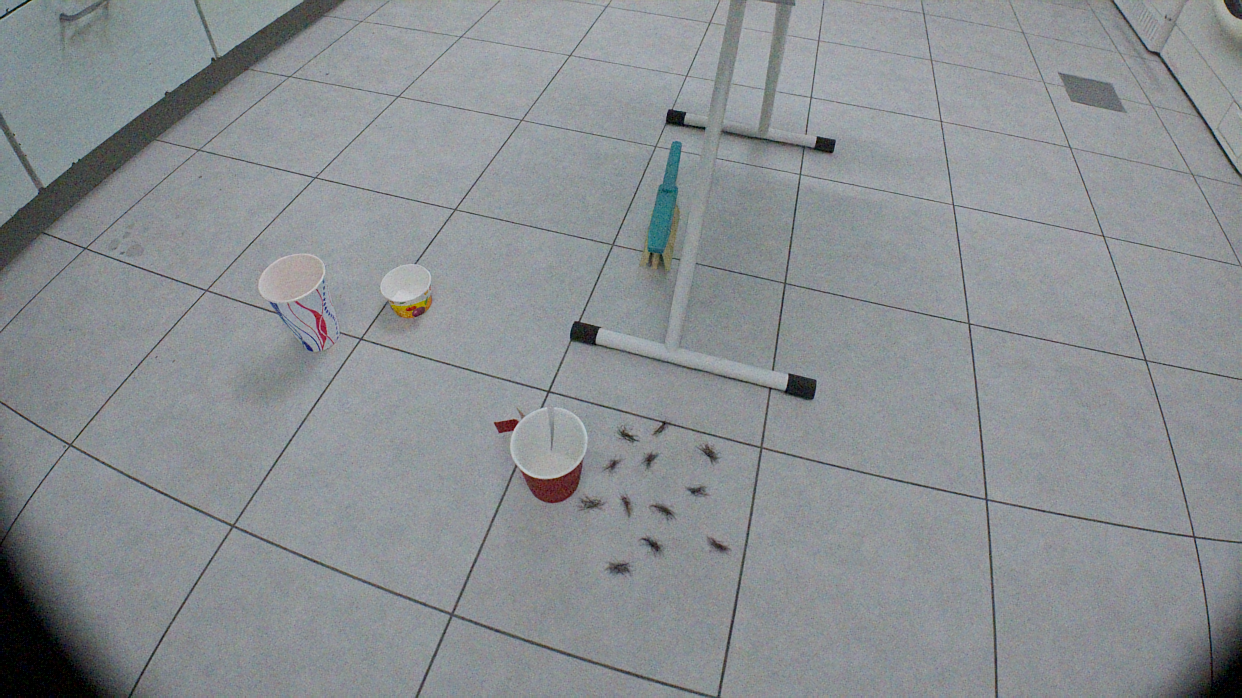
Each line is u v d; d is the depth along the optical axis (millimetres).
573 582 705
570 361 928
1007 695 619
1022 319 1021
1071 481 810
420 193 1186
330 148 1276
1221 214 1249
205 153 1248
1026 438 859
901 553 741
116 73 1095
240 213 1124
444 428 840
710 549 740
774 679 637
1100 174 1330
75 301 949
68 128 1020
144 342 904
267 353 908
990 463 830
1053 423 877
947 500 791
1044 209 1233
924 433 863
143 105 1168
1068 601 693
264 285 850
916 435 861
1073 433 865
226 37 1337
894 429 867
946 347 975
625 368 924
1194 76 1581
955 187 1271
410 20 1705
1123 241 1173
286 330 941
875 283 1069
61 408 807
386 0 1794
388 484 778
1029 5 1999
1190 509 773
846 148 1353
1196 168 1371
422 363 913
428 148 1289
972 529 763
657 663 646
